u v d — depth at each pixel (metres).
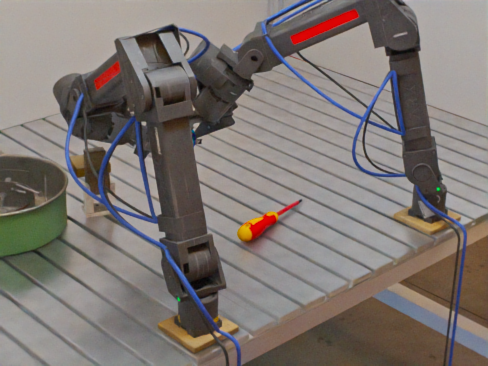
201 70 1.836
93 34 2.376
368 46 2.553
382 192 2.039
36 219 1.791
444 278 3.147
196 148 2.218
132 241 1.849
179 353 1.545
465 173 2.123
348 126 2.338
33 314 1.639
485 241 3.358
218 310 1.656
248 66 1.813
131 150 2.204
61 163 2.141
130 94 1.512
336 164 2.154
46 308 1.650
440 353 2.796
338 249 1.833
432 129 2.333
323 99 2.487
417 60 1.781
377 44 1.762
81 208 1.961
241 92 1.858
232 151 2.206
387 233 1.889
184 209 1.524
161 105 1.484
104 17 2.381
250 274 1.756
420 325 2.916
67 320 1.620
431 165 1.855
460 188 2.060
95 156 1.903
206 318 1.557
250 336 1.608
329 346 2.818
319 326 2.905
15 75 2.271
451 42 2.361
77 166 1.929
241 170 2.122
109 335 1.592
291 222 1.922
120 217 1.569
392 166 2.149
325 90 2.553
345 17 1.765
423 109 1.817
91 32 2.371
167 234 1.551
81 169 1.924
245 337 1.592
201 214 1.539
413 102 1.813
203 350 1.553
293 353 2.787
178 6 2.520
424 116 1.823
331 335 2.866
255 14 2.706
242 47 1.807
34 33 2.268
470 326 2.519
